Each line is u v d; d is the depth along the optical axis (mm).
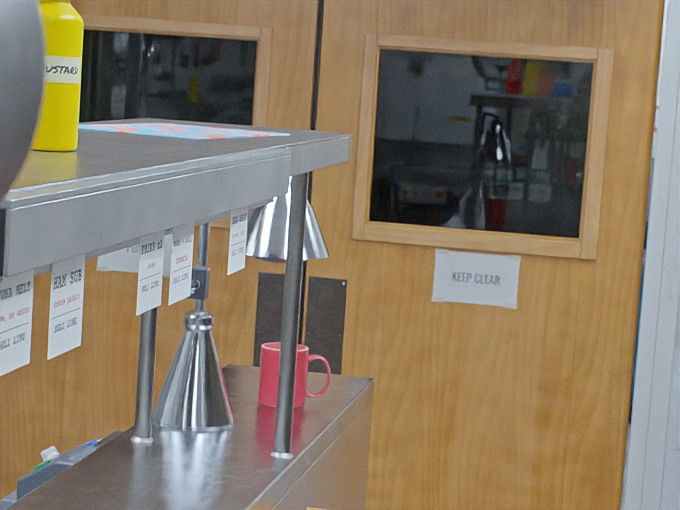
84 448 2911
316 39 4822
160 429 2705
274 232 2889
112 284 4985
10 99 547
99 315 5001
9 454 5093
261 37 4826
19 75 550
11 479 5099
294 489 2579
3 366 1228
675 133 4622
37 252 1229
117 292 4984
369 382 3223
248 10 4835
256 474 2457
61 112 1672
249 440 2670
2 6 539
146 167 1551
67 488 2310
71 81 1676
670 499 4731
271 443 2660
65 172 1424
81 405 5037
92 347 5014
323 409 2944
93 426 5037
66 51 1667
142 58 10205
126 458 2500
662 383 4692
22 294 1253
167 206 1548
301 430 2767
